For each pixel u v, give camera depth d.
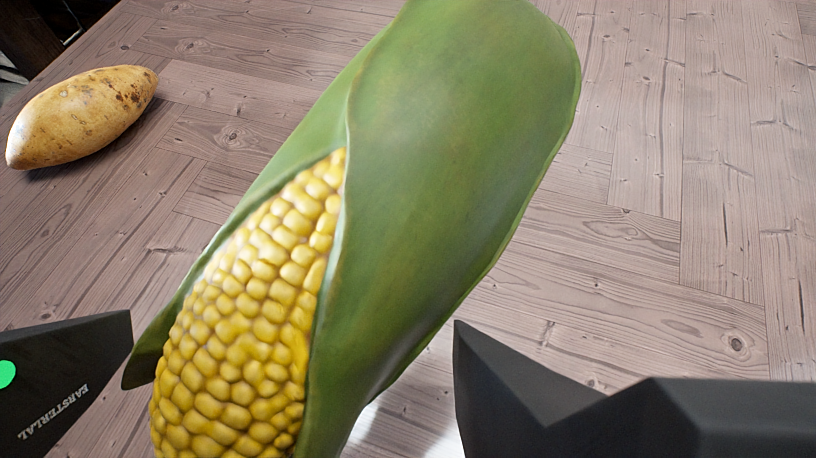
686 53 0.384
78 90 0.309
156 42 0.412
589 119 0.347
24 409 0.083
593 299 0.270
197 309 0.088
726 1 0.421
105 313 0.104
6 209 0.317
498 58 0.096
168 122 0.358
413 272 0.088
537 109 0.101
